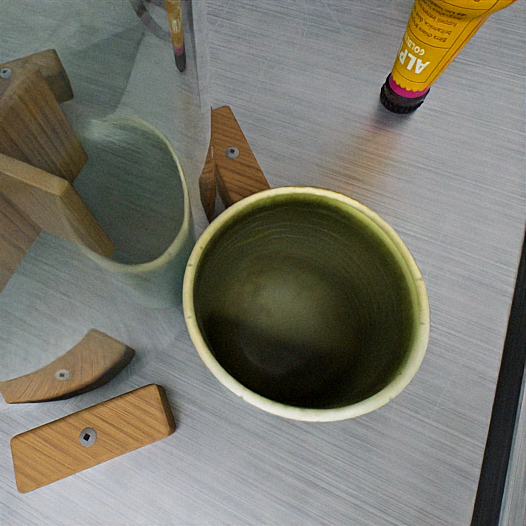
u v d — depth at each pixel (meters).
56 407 0.222
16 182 0.167
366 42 0.310
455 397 0.212
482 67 0.294
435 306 0.230
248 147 0.245
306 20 0.323
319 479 0.201
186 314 0.140
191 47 0.320
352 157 0.272
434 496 0.195
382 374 0.138
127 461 0.209
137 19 0.335
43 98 0.194
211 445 0.210
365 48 0.308
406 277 0.144
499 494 0.197
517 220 0.247
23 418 0.221
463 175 0.261
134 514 0.200
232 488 0.202
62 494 0.206
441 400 0.211
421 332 0.133
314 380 0.207
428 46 0.226
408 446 0.204
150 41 0.325
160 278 0.247
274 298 0.230
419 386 0.215
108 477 0.207
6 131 0.180
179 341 0.232
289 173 0.270
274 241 0.195
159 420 0.189
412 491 0.197
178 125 0.291
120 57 0.320
